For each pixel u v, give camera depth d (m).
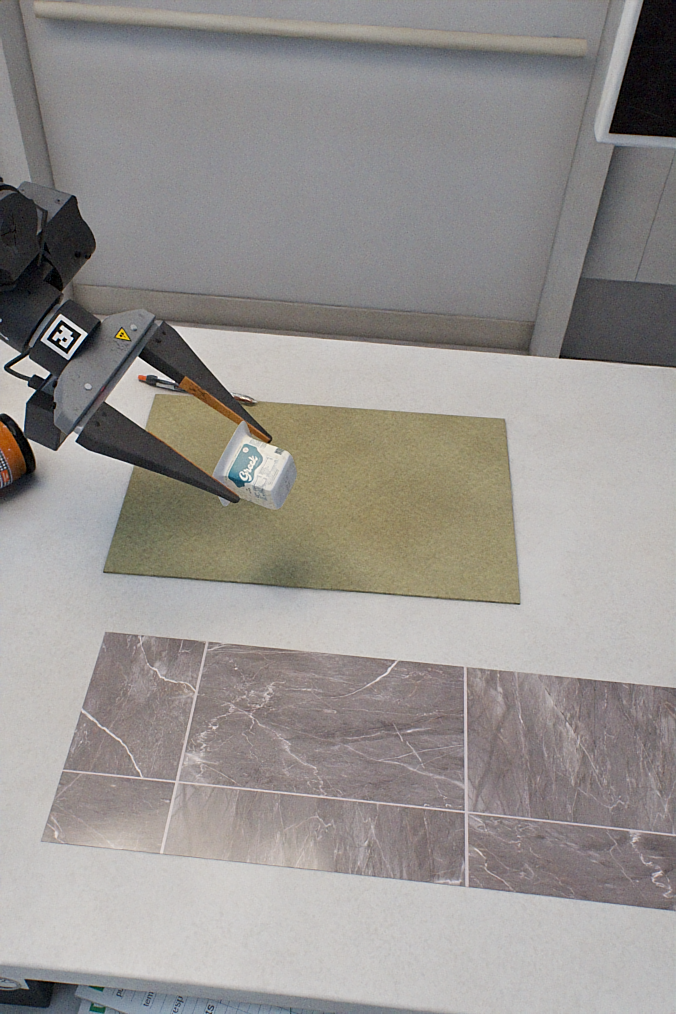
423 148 2.443
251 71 2.345
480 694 0.827
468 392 1.099
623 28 0.752
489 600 0.893
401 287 2.744
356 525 0.951
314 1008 0.678
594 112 2.205
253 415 1.056
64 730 0.792
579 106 2.332
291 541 0.934
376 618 0.879
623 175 2.404
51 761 0.773
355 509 0.966
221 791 0.759
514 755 0.789
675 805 0.764
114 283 2.829
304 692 0.823
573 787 0.771
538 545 0.945
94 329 0.779
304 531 0.944
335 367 1.122
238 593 0.893
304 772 0.772
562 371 1.130
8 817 0.741
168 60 2.346
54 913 0.693
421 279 2.719
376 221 2.602
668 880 0.723
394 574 0.910
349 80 2.338
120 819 0.741
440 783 0.770
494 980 0.672
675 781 0.778
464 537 0.945
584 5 2.172
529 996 0.666
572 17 2.192
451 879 0.718
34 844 0.727
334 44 2.282
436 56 2.279
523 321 2.779
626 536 0.957
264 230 2.654
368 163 2.486
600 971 0.679
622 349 2.776
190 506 0.961
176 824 0.740
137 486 0.978
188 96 2.405
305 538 0.937
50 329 0.756
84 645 0.849
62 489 0.976
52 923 0.689
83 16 2.216
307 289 2.779
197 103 2.415
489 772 0.777
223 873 0.716
